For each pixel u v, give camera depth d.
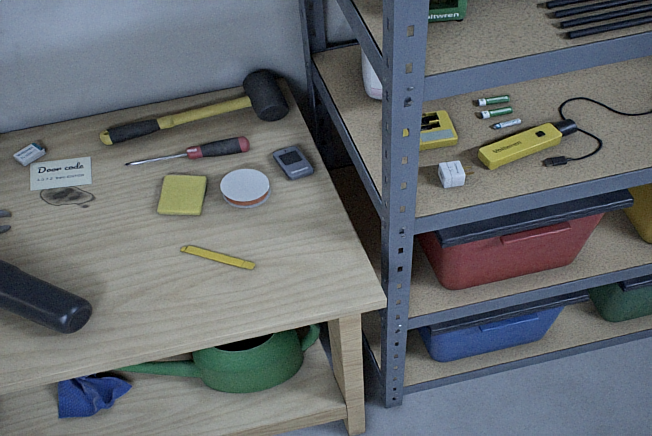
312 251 1.705
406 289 1.847
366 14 1.351
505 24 1.330
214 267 1.693
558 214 1.764
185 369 2.163
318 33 1.809
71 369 1.591
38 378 1.587
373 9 1.356
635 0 1.336
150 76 1.848
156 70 1.837
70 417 2.207
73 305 1.577
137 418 2.200
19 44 1.692
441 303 2.012
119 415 2.206
